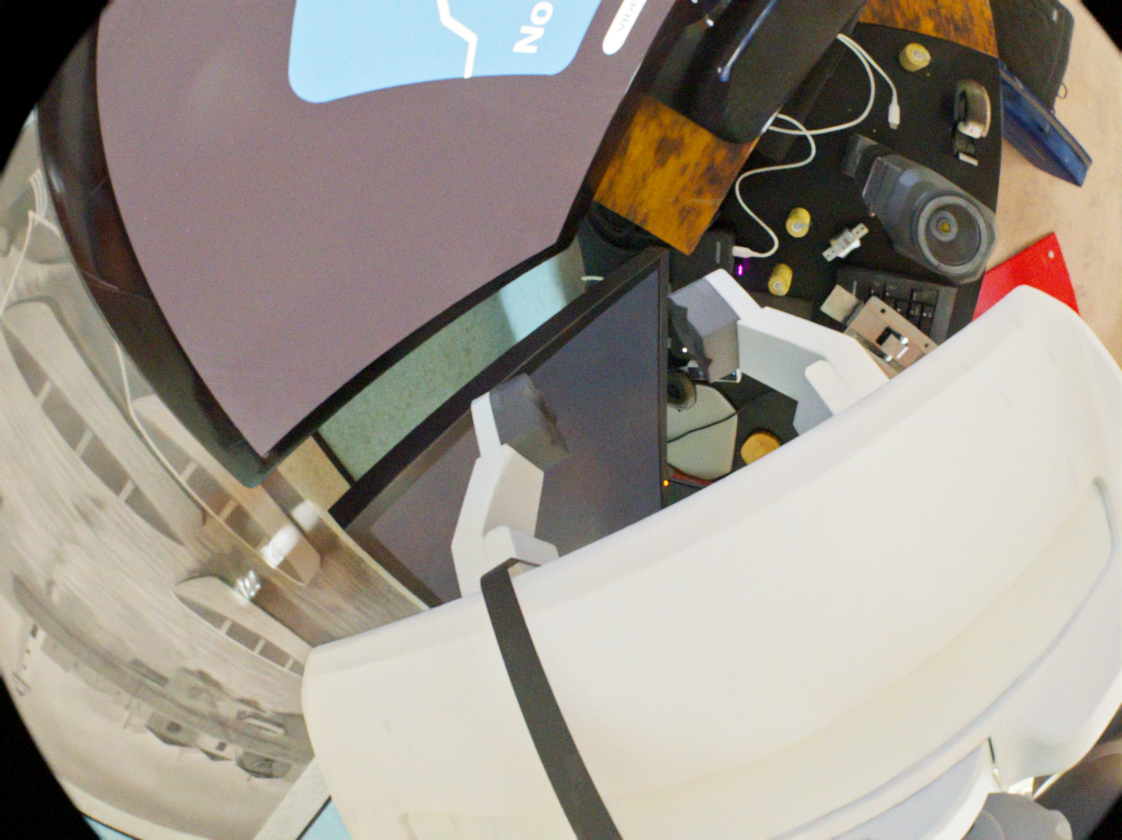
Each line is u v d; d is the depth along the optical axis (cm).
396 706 5.3
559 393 29.8
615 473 44.8
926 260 11.6
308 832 30.2
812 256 42.7
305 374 16.8
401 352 24.2
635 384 41.6
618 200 39.2
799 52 19.2
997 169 20.8
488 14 9.2
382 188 13.2
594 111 21.4
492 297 55.5
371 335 20.3
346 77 7.5
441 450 21.2
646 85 22.4
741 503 5.2
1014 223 55.7
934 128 23.2
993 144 19.2
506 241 26.5
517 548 6.9
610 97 21.2
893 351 40.7
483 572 6.8
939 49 15.8
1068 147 20.8
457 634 5.6
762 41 19.9
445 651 5.5
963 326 35.3
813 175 35.8
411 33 7.8
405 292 20.5
